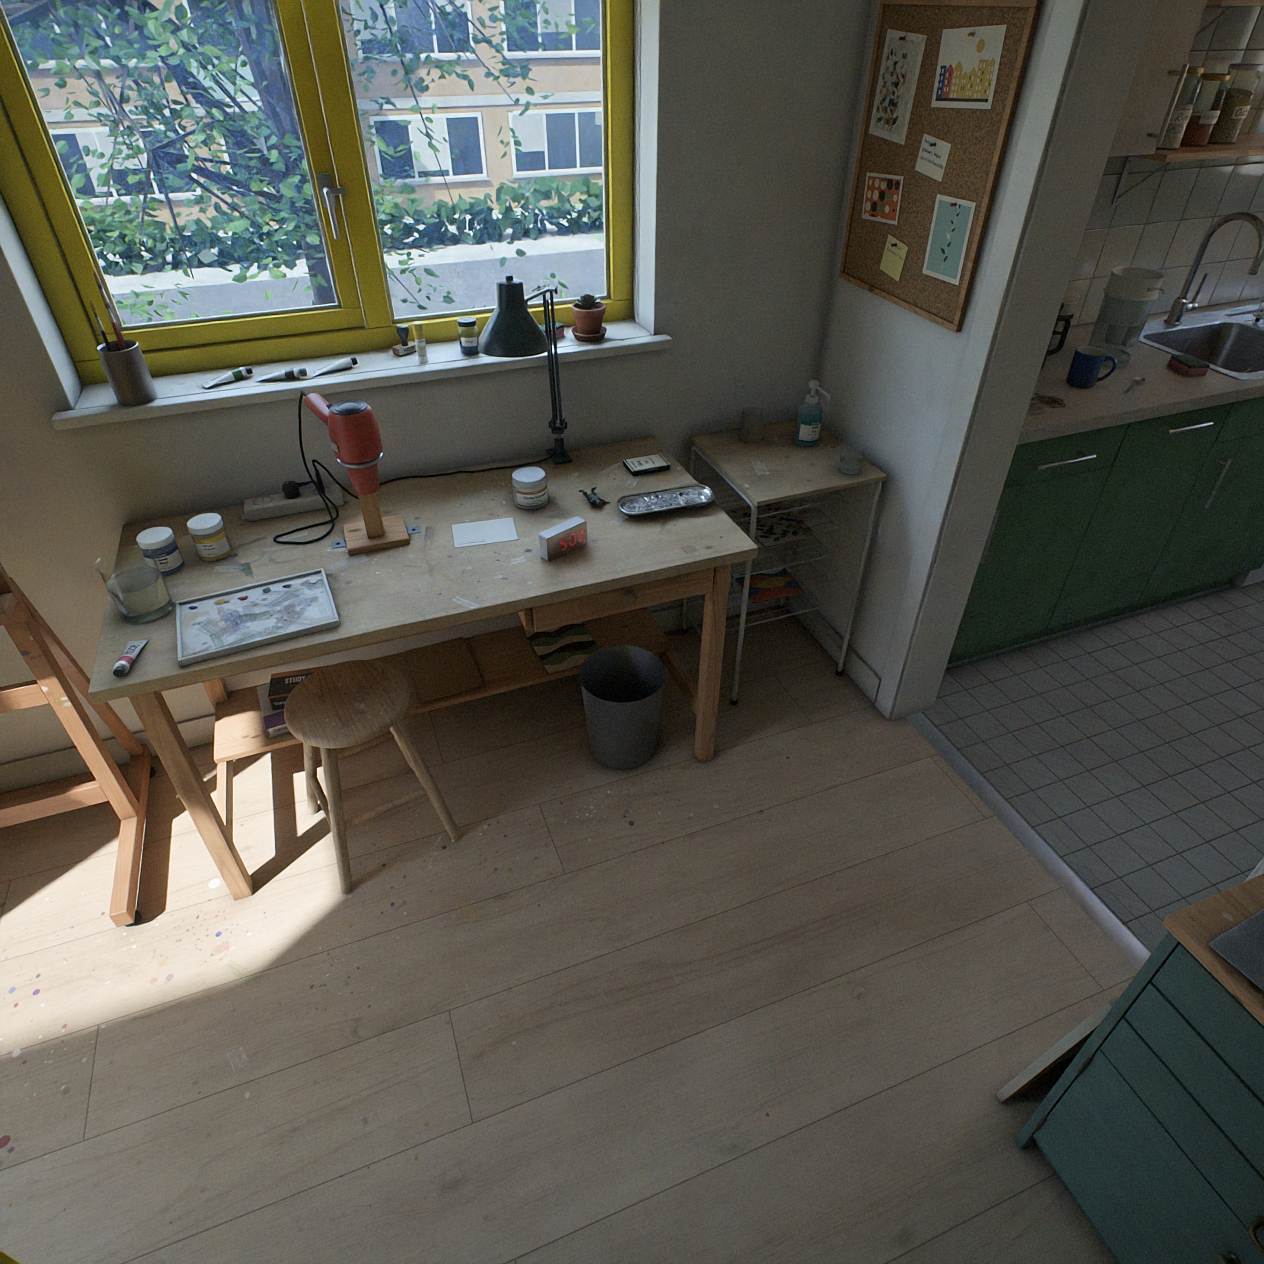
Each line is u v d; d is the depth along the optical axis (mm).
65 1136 1602
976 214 1763
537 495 2015
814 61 1954
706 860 2115
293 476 2077
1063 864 2106
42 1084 1678
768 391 2452
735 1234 1478
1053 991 1840
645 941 1934
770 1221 1494
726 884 2058
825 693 2620
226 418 1939
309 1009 1803
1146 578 2736
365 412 1561
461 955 1905
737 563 2664
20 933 1947
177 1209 1507
